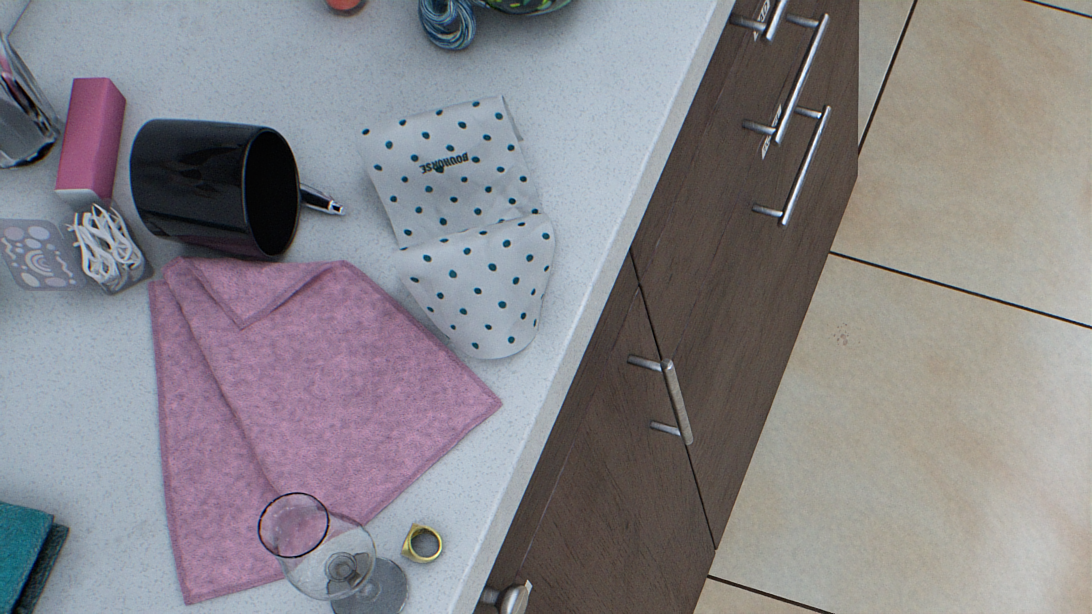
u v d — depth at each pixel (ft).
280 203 3.033
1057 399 6.210
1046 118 6.674
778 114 4.430
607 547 4.013
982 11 6.864
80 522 2.829
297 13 3.227
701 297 4.193
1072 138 6.641
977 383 6.229
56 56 3.181
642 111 3.157
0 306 2.979
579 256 3.038
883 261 6.417
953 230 6.474
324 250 3.033
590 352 3.348
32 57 3.179
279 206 3.035
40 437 2.886
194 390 2.913
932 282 6.391
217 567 2.793
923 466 6.100
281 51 3.194
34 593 2.756
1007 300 6.364
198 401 2.905
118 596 2.781
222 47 3.195
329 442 2.881
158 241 3.034
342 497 2.842
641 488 4.183
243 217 2.830
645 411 3.972
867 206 6.507
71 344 2.954
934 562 5.961
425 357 2.944
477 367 2.950
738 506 6.029
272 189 3.022
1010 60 6.775
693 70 3.244
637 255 3.475
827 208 5.701
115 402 2.913
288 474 2.819
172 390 2.913
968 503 6.048
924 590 5.921
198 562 2.797
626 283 3.457
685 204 3.743
